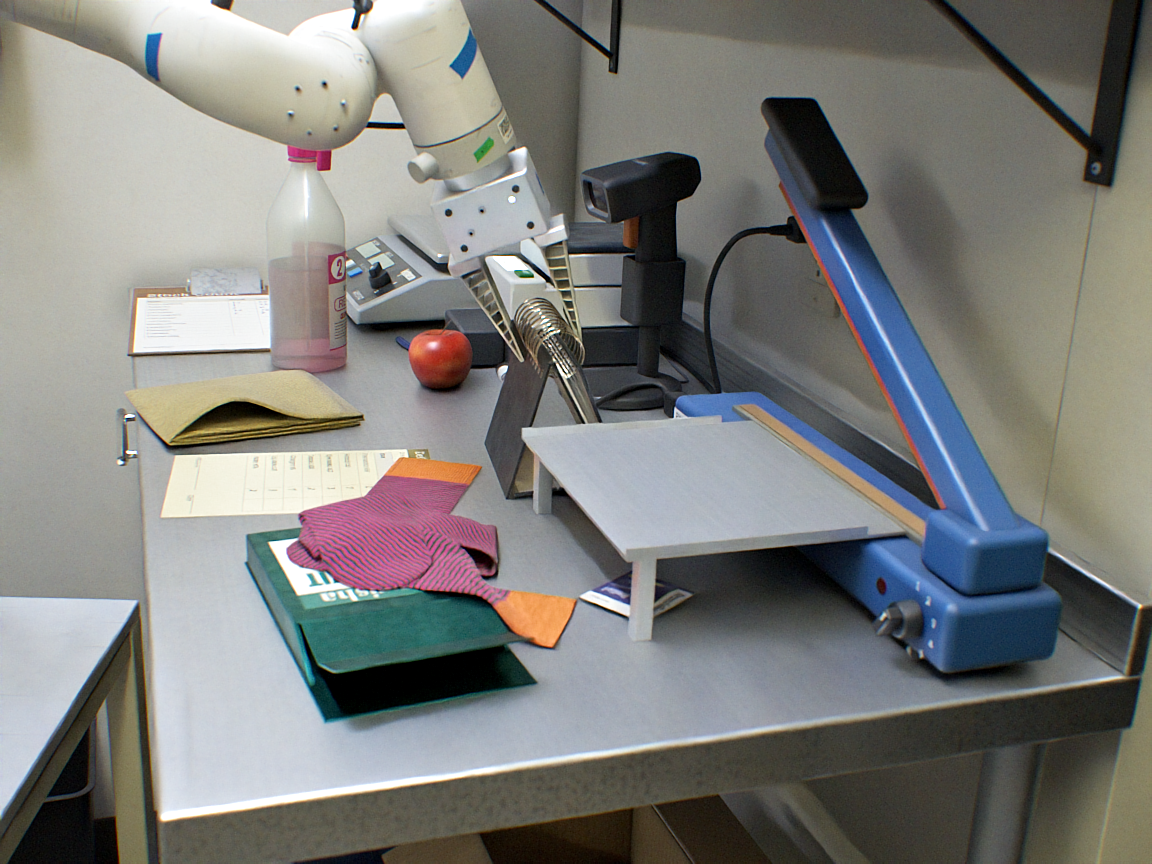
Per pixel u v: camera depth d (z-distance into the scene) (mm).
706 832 1208
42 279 1713
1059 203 915
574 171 1889
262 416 1226
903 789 1157
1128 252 855
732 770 769
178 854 675
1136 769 903
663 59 1562
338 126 939
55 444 1784
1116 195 862
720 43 1412
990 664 826
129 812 1351
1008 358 980
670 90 1548
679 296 1346
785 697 803
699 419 1093
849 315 947
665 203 1298
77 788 1892
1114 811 910
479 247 1051
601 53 1760
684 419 1089
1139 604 832
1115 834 918
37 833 1681
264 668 811
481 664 824
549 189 1886
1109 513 887
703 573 967
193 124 1710
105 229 1718
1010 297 973
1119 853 925
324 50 924
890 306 928
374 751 729
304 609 834
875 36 1123
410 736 745
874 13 1123
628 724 767
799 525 899
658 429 1079
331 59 924
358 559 885
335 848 702
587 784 740
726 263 1433
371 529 913
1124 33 839
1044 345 940
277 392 1278
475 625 832
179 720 751
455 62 974
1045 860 976
